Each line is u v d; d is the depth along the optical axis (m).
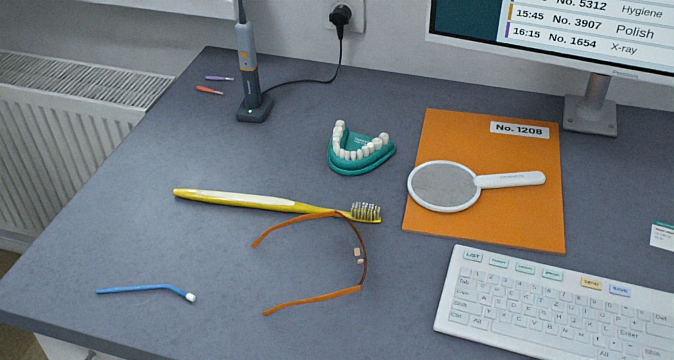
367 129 1.149
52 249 0.952
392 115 1.179
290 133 1.148
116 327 0.842
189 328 0.837
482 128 1.130
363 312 0.847
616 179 1.027
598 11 0.788
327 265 0.911
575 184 1.021
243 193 1.031
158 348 0.815
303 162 1.085
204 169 1.080
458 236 0.937
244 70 1.129
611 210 0.975
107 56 1.516
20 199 1.713
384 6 1.207
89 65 1.482
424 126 1.140
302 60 1.336
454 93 1.226
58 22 1.495
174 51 1.441
